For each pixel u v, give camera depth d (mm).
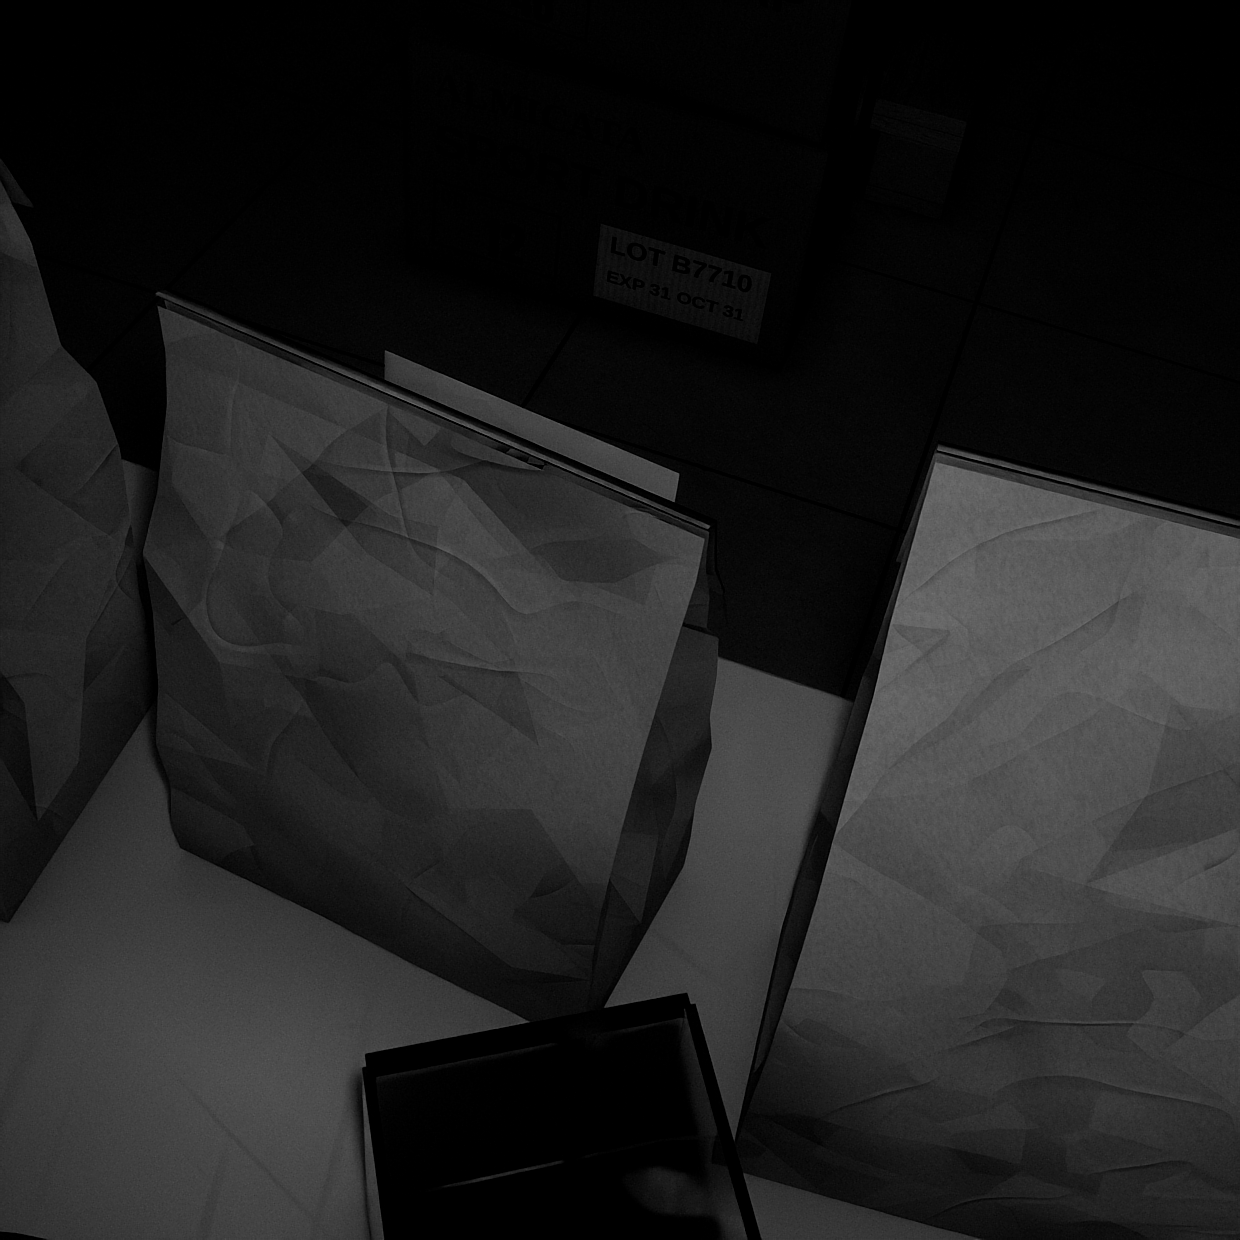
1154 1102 370
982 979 363
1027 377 1874
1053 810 342
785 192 1659
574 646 367
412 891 428
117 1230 405
